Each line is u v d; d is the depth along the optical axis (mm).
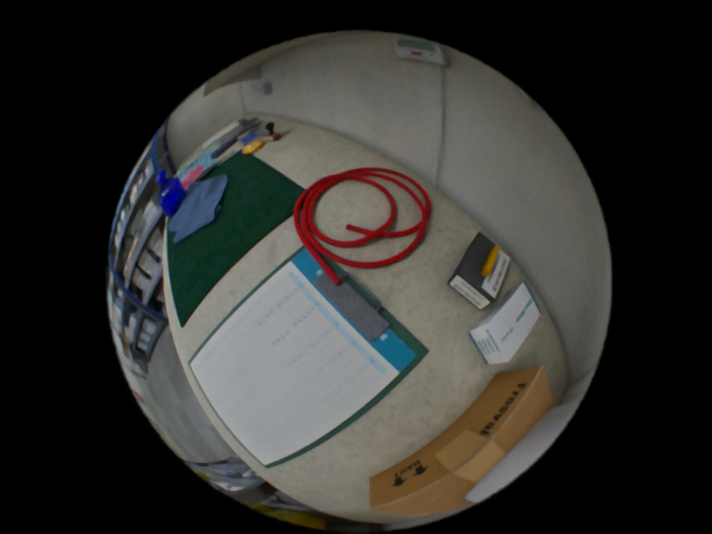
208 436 753
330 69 224
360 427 207
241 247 306
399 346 243
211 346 241
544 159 106
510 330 191
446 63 67
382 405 218
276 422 202
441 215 325
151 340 952
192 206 355
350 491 150
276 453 179
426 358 240
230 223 331
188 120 347
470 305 264
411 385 227
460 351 240
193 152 667
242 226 325
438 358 238
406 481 117
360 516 91
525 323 192
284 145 445
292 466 173
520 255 270
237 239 314
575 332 161
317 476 166
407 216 324
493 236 308
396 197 341
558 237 165
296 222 314
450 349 242
